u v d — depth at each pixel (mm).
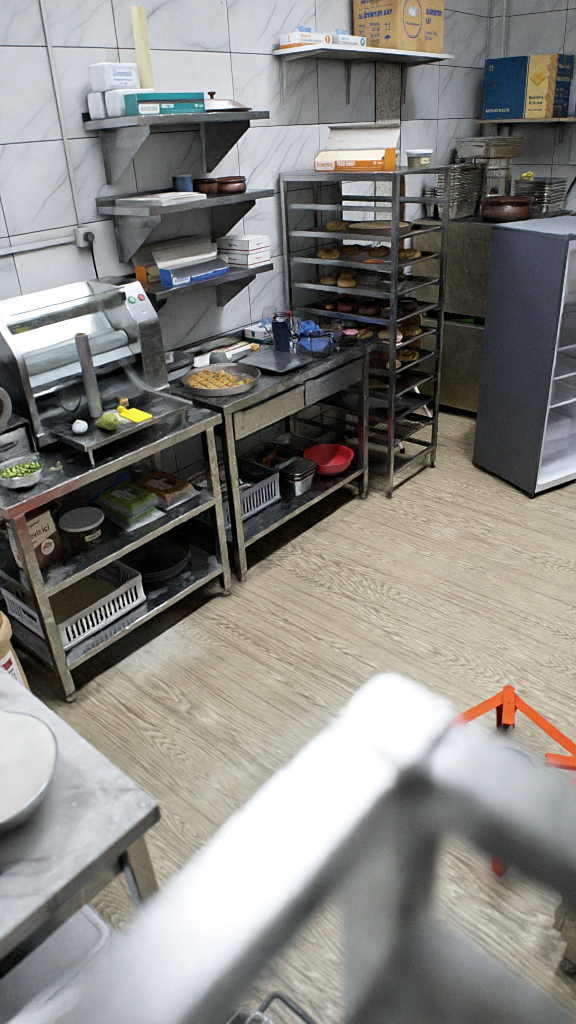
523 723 2251
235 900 152
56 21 2254
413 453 4112
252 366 2871
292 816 171
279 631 2736
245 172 3105
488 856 178
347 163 3053
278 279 3486
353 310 3451
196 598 2957
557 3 3987
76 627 2503
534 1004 197
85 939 1256
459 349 4338
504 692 2131
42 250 2480
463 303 4227
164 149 2741
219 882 156
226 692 2454
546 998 198
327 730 2275
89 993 136
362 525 3416
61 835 981
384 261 3264
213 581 3061
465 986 203
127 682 2523
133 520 2515
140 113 2266
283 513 3164
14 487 2042
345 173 3000
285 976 1601
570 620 2695
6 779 978
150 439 2371
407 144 3977
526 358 3307
